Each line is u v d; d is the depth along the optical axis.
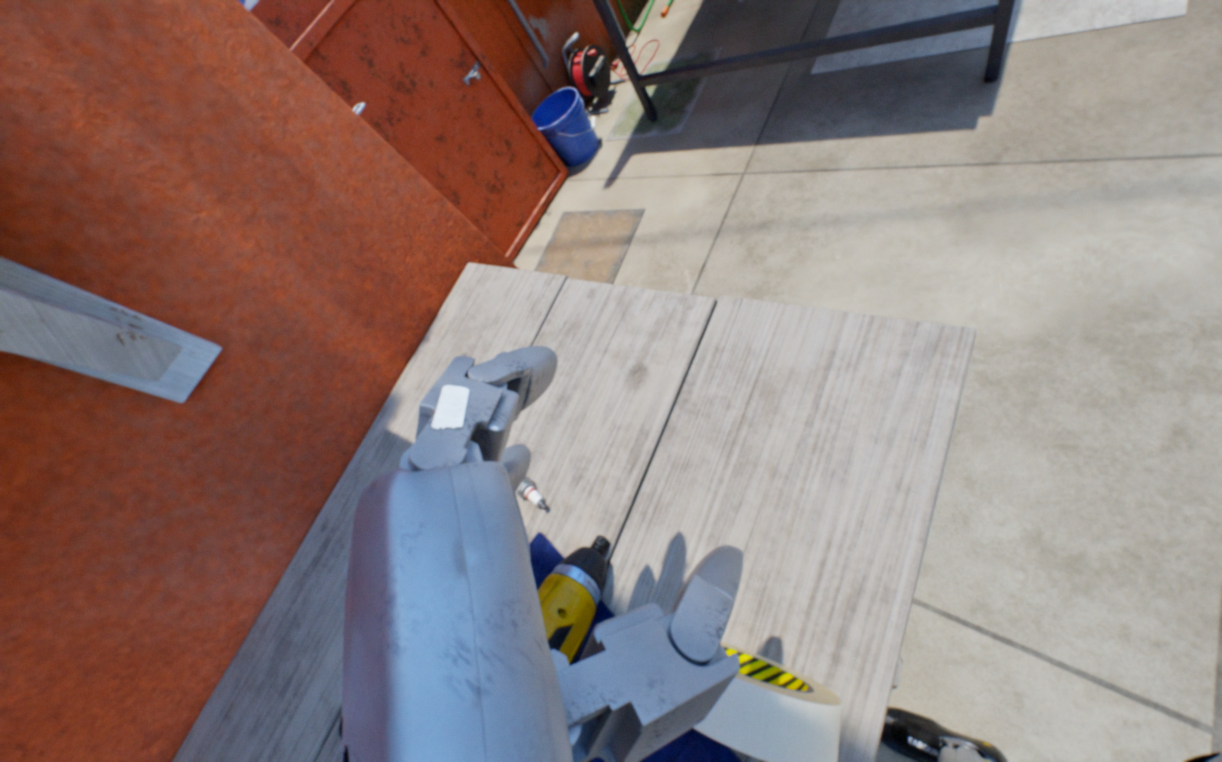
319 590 0.575
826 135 1.615
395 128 1.628
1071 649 0.822
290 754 0.485
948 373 0.357
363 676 0.084
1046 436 0.969
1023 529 0.922
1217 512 0.813
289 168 0.543
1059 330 1.042
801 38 1.910
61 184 0.412
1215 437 0.855
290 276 0.565
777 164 1.662
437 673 0.082
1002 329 1.096
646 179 1.973
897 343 0.384
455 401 0.144
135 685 0.525
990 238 1.201
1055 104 1.280
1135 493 0.871
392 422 0.659
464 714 0.080
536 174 2.135
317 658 0.527
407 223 0.668
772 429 0.401
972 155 1.327
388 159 0.629
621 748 0.114
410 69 1.612
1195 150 1.074
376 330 0.663
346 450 0.663
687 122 2.016
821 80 1.747
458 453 0.124
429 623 0.086
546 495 0.480
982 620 0.891
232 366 0.537
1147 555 0.829
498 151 1.956
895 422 0.359
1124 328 0.989
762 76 1.918
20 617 0.444
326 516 0.634
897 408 0.362
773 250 1.503
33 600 0.449
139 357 0.442
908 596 0.309
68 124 0.408
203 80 0.470
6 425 0.414
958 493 0.996
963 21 1.295
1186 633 0.770
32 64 0.387
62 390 0.437
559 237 2.068
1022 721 0.811
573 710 0.103
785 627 0.333
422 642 0.084
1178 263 0.995
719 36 2.194
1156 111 1.151
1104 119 1.201
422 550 0.095
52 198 0.409
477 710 0.081
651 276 1.706
